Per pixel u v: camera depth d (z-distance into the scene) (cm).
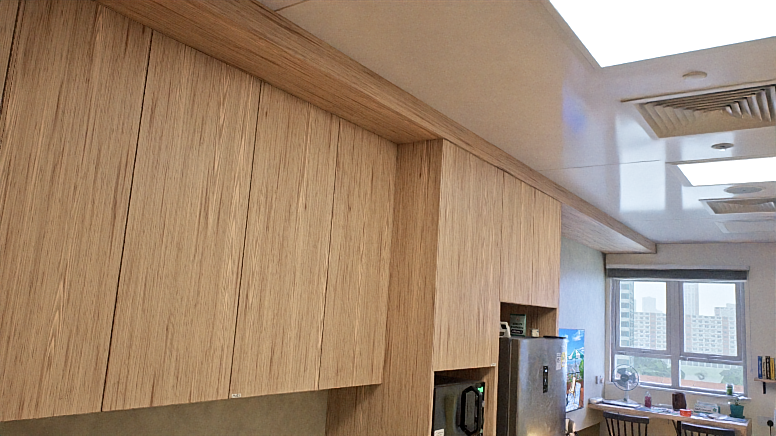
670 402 614.0
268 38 185.3
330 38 204.4
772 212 440.2
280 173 224.1
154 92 181.8
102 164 167.4
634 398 634.2
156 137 181.7
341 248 251.7
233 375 202.3
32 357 150.5
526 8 176.5
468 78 231.0
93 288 164.0
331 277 245.7
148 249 178.1
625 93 235.7
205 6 166.3
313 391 280.6
